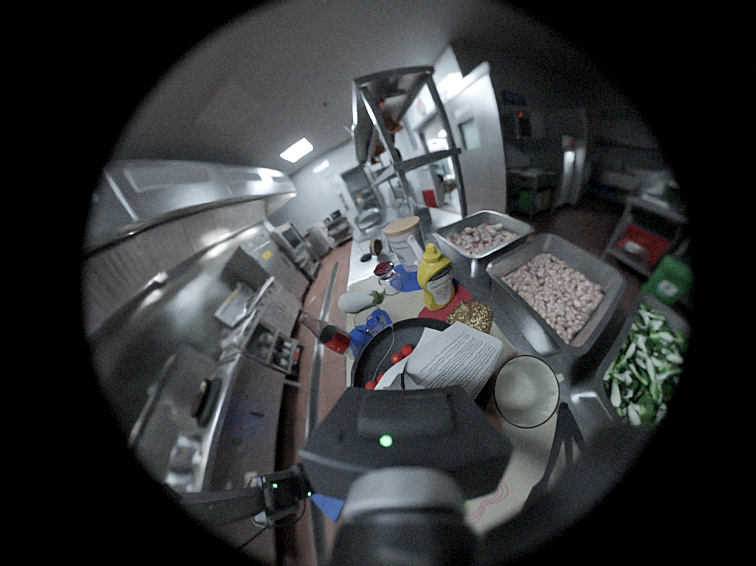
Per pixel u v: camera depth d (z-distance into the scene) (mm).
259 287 1806
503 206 1371
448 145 399
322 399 937
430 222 809
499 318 258
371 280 582
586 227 780
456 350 176
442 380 145
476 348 165
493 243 377
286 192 1854
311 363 1299
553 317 159
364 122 503
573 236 867
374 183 1046
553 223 1191
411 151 2795
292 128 1098
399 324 291
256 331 1294
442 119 312
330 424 57
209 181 478
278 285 1760
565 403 72
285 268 2162
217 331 966
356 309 437
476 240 403
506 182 1117
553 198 1176
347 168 3069
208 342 793
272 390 767
